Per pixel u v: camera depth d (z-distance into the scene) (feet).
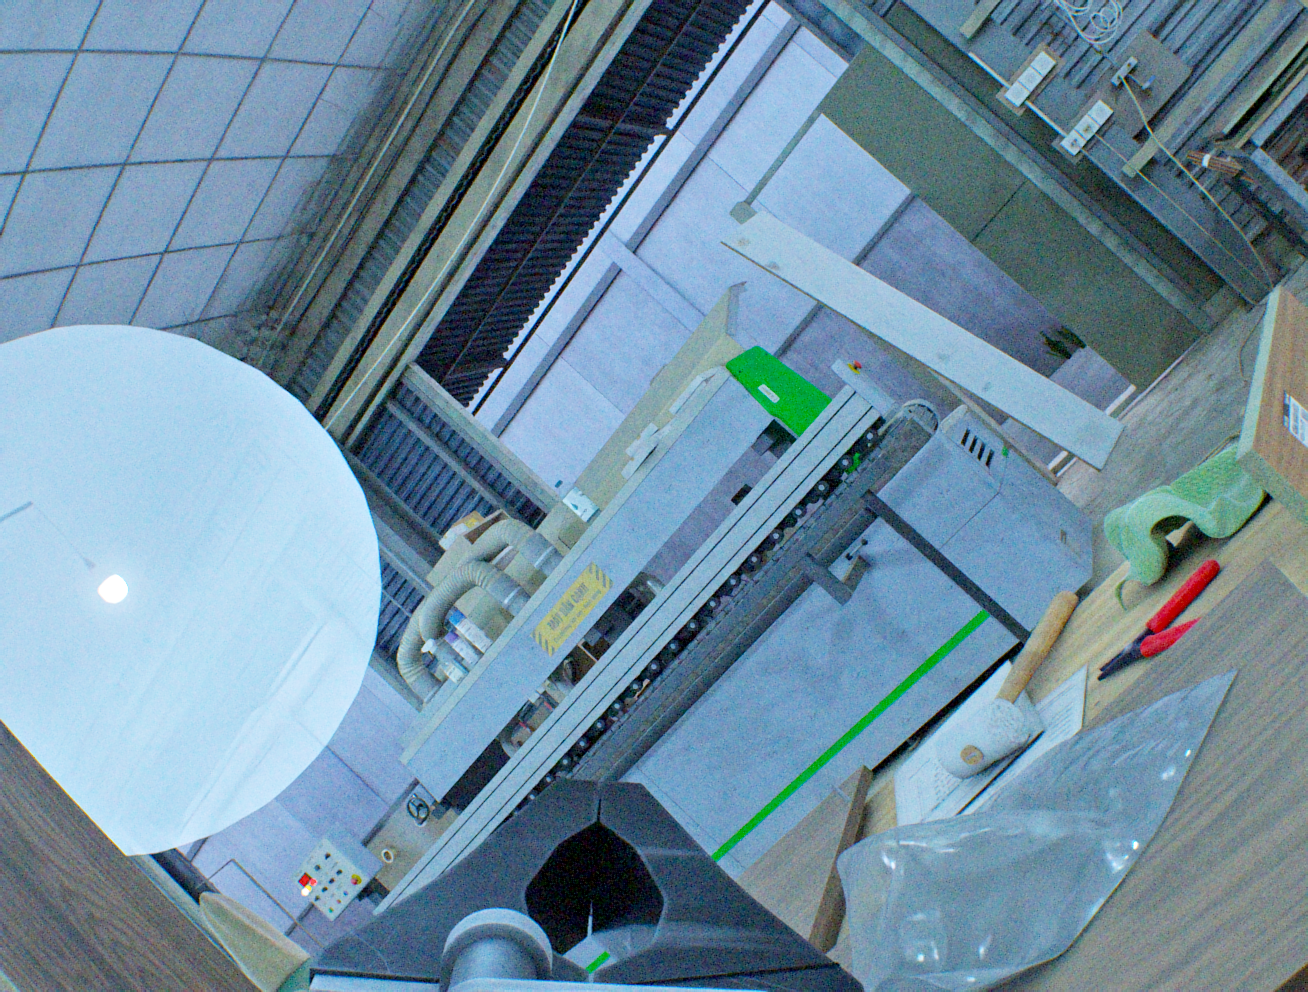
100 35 14.073
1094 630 4.086
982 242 19.198
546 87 20.397
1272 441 2.983
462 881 0.638
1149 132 16.453
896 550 13.598
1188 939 1.721
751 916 0.627
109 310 19.061
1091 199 18.390
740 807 15.396
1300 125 17.223
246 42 16.811
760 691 14.781
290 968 27.840
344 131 21.072
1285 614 2.305
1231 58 15.737
